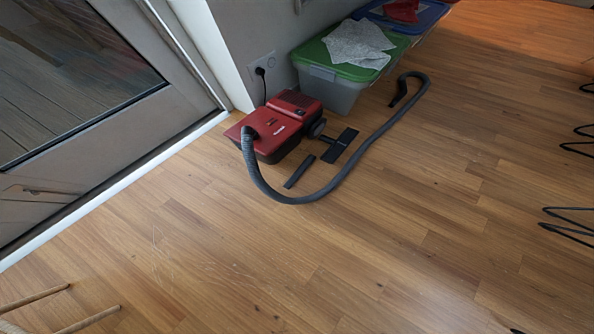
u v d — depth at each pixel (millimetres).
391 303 585
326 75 717
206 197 752
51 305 578
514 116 976
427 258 648
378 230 693
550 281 616
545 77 1135
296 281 613
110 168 747
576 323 564
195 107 863
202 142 884
